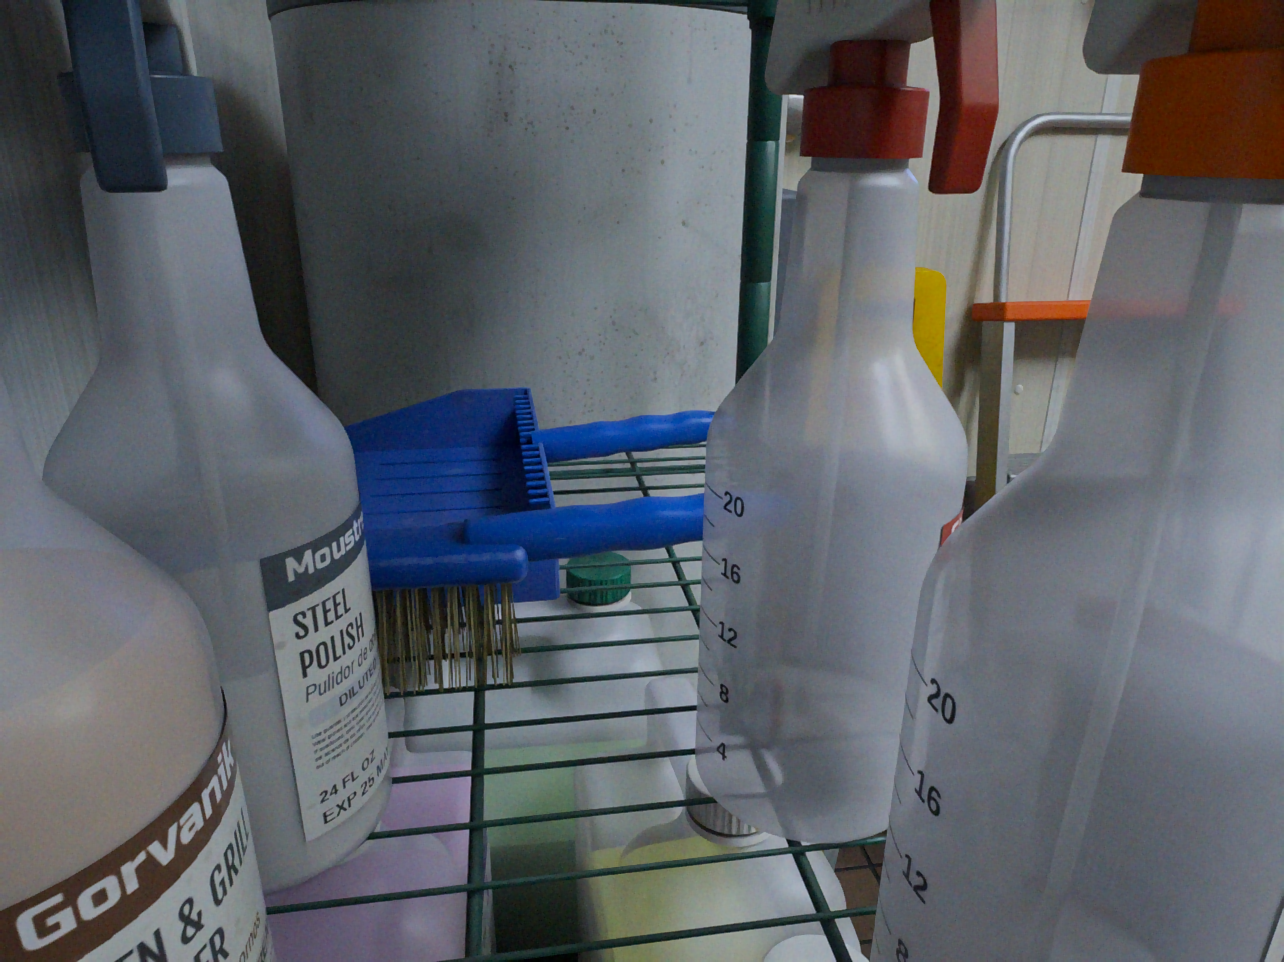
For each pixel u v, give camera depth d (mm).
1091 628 155
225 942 172
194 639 165
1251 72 134
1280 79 133
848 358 260
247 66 1038
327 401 900
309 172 799
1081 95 1367
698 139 758
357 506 279
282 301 1149
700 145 761
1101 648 153
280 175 1172
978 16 213
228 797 173
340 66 727
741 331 692
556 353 774
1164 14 160
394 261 765
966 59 213
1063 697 156
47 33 571
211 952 168
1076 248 1454
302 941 397
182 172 228
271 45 1158
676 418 561
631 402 808
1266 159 137
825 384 260
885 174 249
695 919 410
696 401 846
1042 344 1508
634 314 780
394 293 776
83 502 230
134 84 191
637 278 770
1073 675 155
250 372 248
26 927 136
